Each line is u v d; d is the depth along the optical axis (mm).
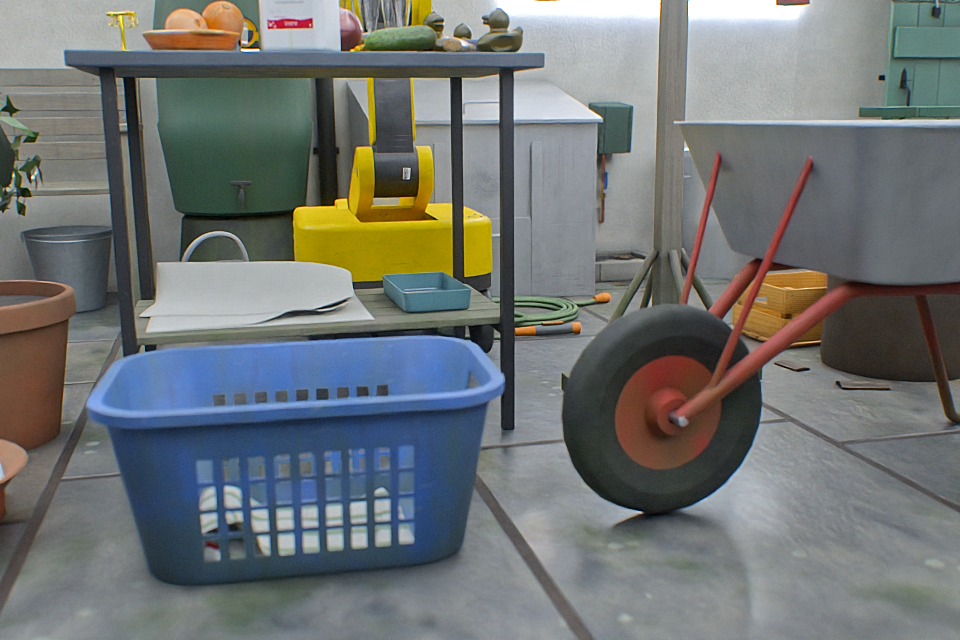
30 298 2119
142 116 3683
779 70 4271
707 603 1342
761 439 2012
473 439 1434
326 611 1330
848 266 1471
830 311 1517
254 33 2167
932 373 2416
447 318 2042
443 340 1706
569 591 1379
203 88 3208
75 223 3700
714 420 1628
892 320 2417
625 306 2340
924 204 1370
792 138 1479
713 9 4270
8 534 1585
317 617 1314
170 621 1307
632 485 1586
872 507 1662
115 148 1788
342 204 2931
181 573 1396
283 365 1676
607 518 1626
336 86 3833
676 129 2268
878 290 1516
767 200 1611
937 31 4117
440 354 1709
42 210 3663
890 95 4147
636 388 1575
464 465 1438
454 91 2361
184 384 1646
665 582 1403
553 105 3626
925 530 1569
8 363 1902
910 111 2367
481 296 2285
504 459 1909
